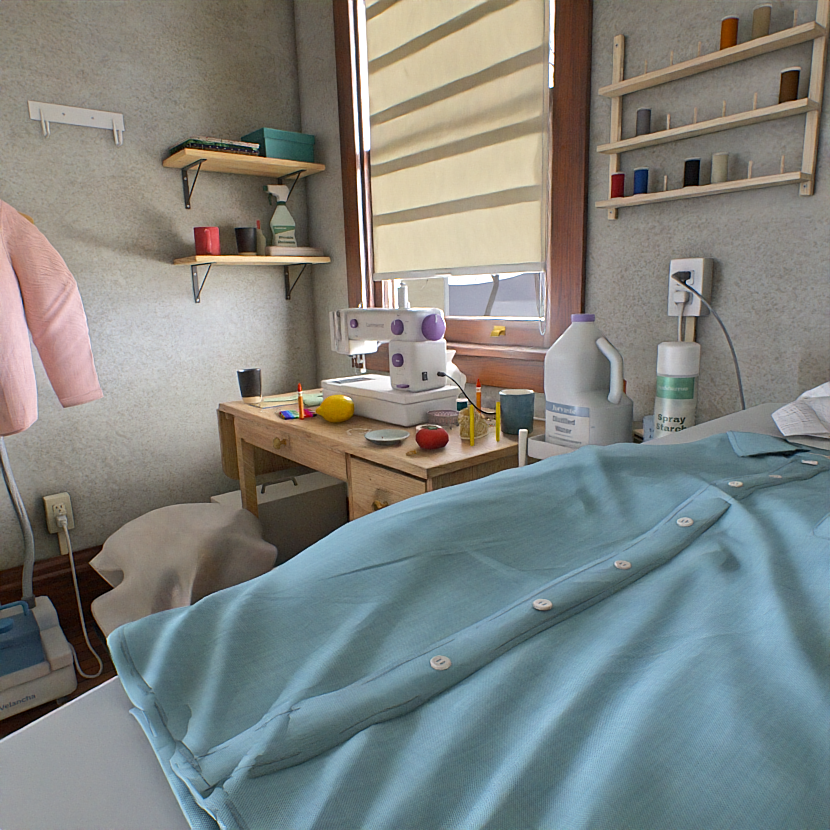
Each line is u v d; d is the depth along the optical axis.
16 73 1.776
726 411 1.269
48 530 1.997
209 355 2.252
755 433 0.749
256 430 1.850
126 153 1.985
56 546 2.020
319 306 2.453
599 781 0.223
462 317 1.888
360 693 0.294
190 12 2.045
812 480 0.576
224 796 0.224
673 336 1.332
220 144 1.967
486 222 1.713
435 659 0.319
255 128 2.239
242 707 0.287
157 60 2.003
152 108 2.014
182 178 2.102
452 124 1.759
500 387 1.731
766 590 0.353
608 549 0.447
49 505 1.954
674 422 1.037
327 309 2.410
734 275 1.215
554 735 0.255
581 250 1.455
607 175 1.394
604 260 1.433
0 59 1.748
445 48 1.736
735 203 1.193
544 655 0.322
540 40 1.492
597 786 0.221
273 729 0.265
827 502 0.468
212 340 2.251
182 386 2.206
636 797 0.217
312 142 2.177
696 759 0.233
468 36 1.665
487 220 1.709
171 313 2.145
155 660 0.311
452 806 0.226
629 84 1.253
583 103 1.391
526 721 0.275
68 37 1.842
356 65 2.034
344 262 2.267
